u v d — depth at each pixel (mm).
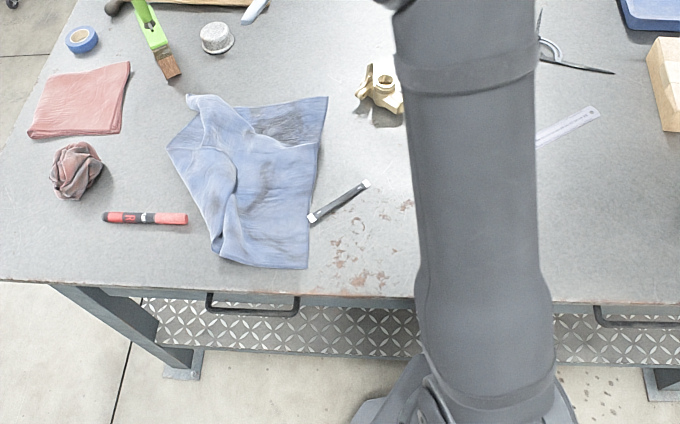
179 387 1498
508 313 328
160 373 1525
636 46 881
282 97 890
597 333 1175
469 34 236
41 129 891
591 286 666
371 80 852
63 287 946
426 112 271
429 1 231
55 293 1696
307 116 859
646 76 843
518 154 277
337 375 1477
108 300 1053
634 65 858
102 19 1058
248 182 801
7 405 1511
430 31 240
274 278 716
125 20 1048
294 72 918
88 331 1615
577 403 1373
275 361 1515
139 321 1191
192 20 1024
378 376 1465
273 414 1436
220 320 1280
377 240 731
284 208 771
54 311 1662
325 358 1506
